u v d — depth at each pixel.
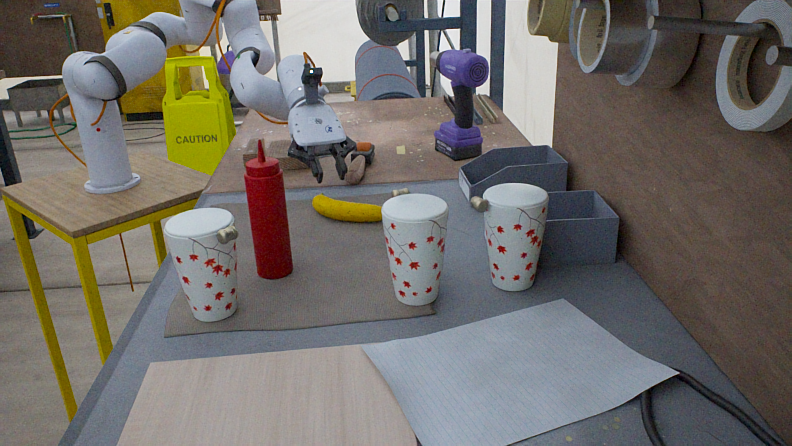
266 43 1.488
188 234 0.804
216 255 0.825
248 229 1.148
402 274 0.864
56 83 5.861
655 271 0.889
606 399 0.697
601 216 1.025
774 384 0.640
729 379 0.722
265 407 0.701
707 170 0.739
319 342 0.821
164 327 0.868
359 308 0.889
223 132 2.663
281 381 0.741
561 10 1.066
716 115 0.714
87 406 0.724
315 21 6.154
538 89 2.851
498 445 0.641
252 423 0.678
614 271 0.959
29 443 1.981
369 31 2.213
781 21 0.564
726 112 0.638
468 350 0.789
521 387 0.721
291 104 1.305
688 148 0.779
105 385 0.757
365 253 1.046
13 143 5.135
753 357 0.672
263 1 5.718
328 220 1.175
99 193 1.520
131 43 1.416
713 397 0.684
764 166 0.634
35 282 1.682
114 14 5.261
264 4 5.729
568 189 1.244
